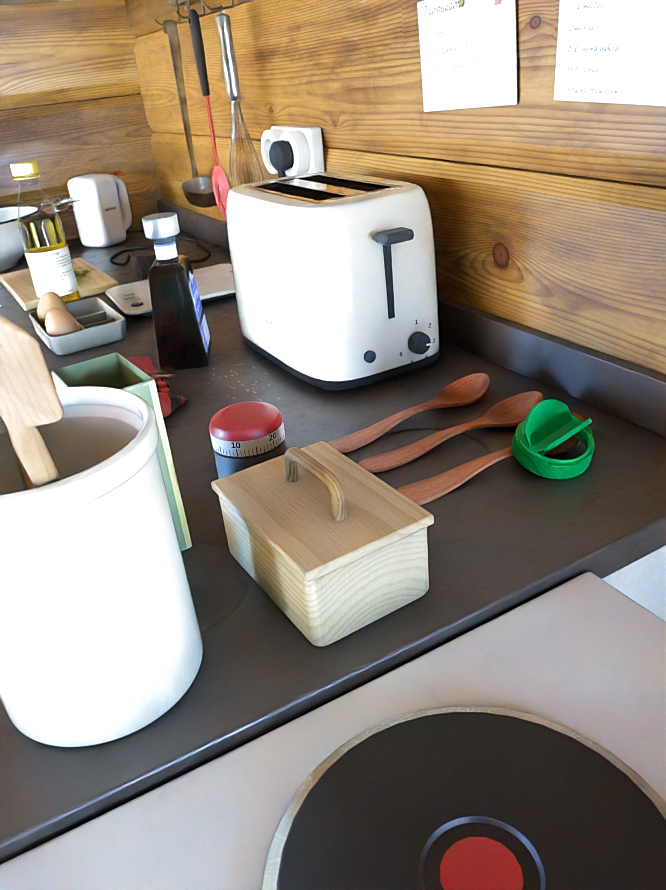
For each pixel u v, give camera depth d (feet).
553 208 2.260
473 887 1.030
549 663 1.417
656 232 1.961
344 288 2.388
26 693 1.246
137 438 1.173
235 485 1.670
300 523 1.509
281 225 2.428
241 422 1.966
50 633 1.172
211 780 1.254
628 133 1.947
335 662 1.437
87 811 1.212
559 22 2.009
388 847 1.090
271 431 1.976
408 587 1.539
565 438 1.883
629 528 1.731
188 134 4.413
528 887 1.023
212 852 1.136
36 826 1.178
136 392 1.596
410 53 2.636
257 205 2.567
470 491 1.939
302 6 3.173
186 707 1.370
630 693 1.334
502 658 1.441
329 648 1.473
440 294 2.934
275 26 3.435
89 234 5.164
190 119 4.796
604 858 1.042
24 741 1.331
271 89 3.669
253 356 2.986
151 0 4.756
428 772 1.198
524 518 1.807
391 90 2.804
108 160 5.598
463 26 2.338
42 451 1.012
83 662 1.213
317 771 1.234
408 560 1.507
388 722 1.311
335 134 3.279
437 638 1.496
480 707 1.322
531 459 1.943
